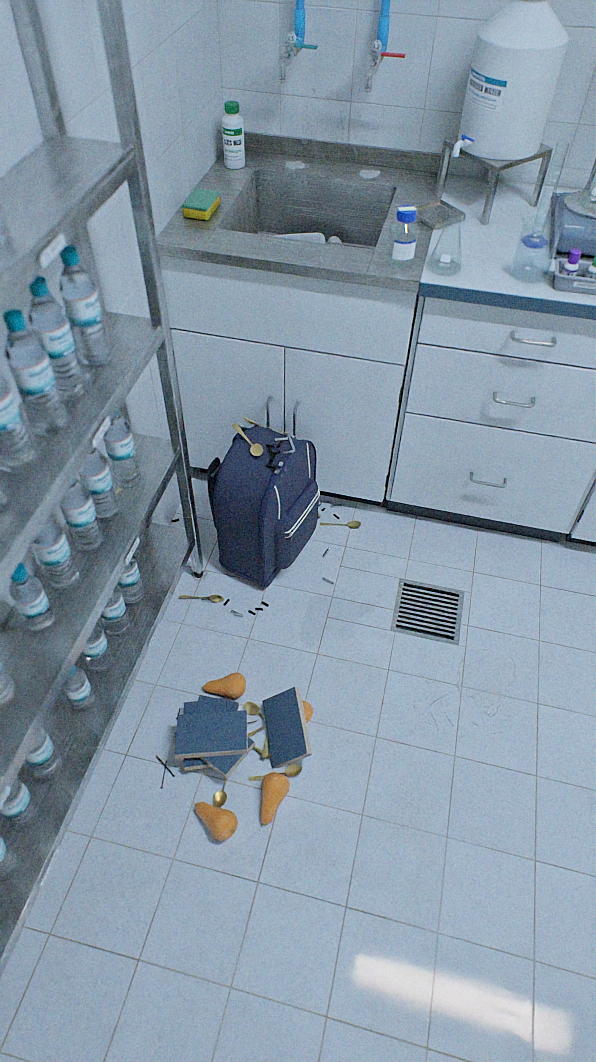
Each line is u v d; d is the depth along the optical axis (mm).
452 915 1584
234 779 1774
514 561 2247
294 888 1614
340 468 2223
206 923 1566
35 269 1004
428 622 2098
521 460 2025
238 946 1538
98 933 1551
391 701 1920
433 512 2338
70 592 1471
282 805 1734
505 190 1992
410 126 1999
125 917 1572
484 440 2003
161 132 1712
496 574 2211
